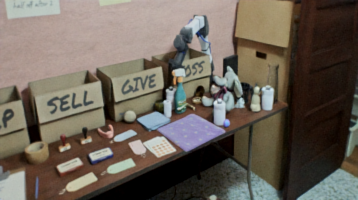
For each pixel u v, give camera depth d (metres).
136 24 1.978
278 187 2.384
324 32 1.988
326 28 1.991
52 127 1.530
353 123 2.775
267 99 1.769
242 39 2.420
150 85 1.783
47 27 1.677
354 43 2.239
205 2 2.261
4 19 1.546
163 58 2.099
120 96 1.682
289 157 2.105
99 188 1.207
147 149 1.449
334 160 2.509
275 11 2.083
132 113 1.697
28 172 1.323
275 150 2.337
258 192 2.405
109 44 1.905
